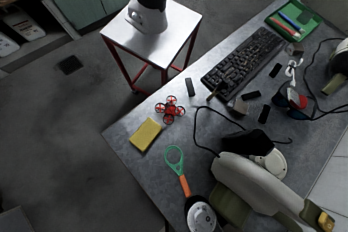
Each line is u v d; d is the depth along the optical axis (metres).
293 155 0.415
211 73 0.452
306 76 0.514
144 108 0.414
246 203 0.249
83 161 1.060
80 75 1.273
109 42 0.627
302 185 0.391
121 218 0.974
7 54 1.167
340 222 0.294
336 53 0.515
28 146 1.054
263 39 0.518
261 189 0.227
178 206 0.345
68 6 1.114
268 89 0.479
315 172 0.406
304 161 0.413
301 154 0.419
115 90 1.262
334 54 0.524
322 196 0.357
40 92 1.189
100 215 0.967
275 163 0.358
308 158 0.417
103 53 1.368
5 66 1.155
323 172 0.404
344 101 0.496
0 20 1.271
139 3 0.507
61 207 0.959
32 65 1.257
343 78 0.462
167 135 0.397
